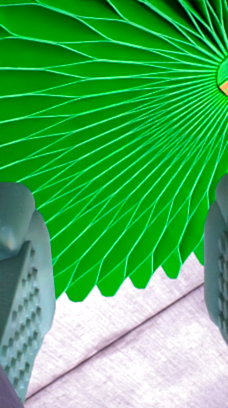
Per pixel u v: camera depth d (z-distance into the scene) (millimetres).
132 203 360
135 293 2963
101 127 321
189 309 3208
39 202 334
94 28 282
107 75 300
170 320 3206
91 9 280
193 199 381
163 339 3288
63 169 325
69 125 313
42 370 3062
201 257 424
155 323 3173
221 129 351
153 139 335
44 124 305
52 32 281
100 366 3226
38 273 207
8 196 201
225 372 3750
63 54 289
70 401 3321
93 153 331
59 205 341
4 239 197
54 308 216
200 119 338
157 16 303
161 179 361
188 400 3792
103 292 408
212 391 3834
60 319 2875
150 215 370
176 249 402
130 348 3227
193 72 319
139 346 3246
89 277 392
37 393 3169
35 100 299
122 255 385
